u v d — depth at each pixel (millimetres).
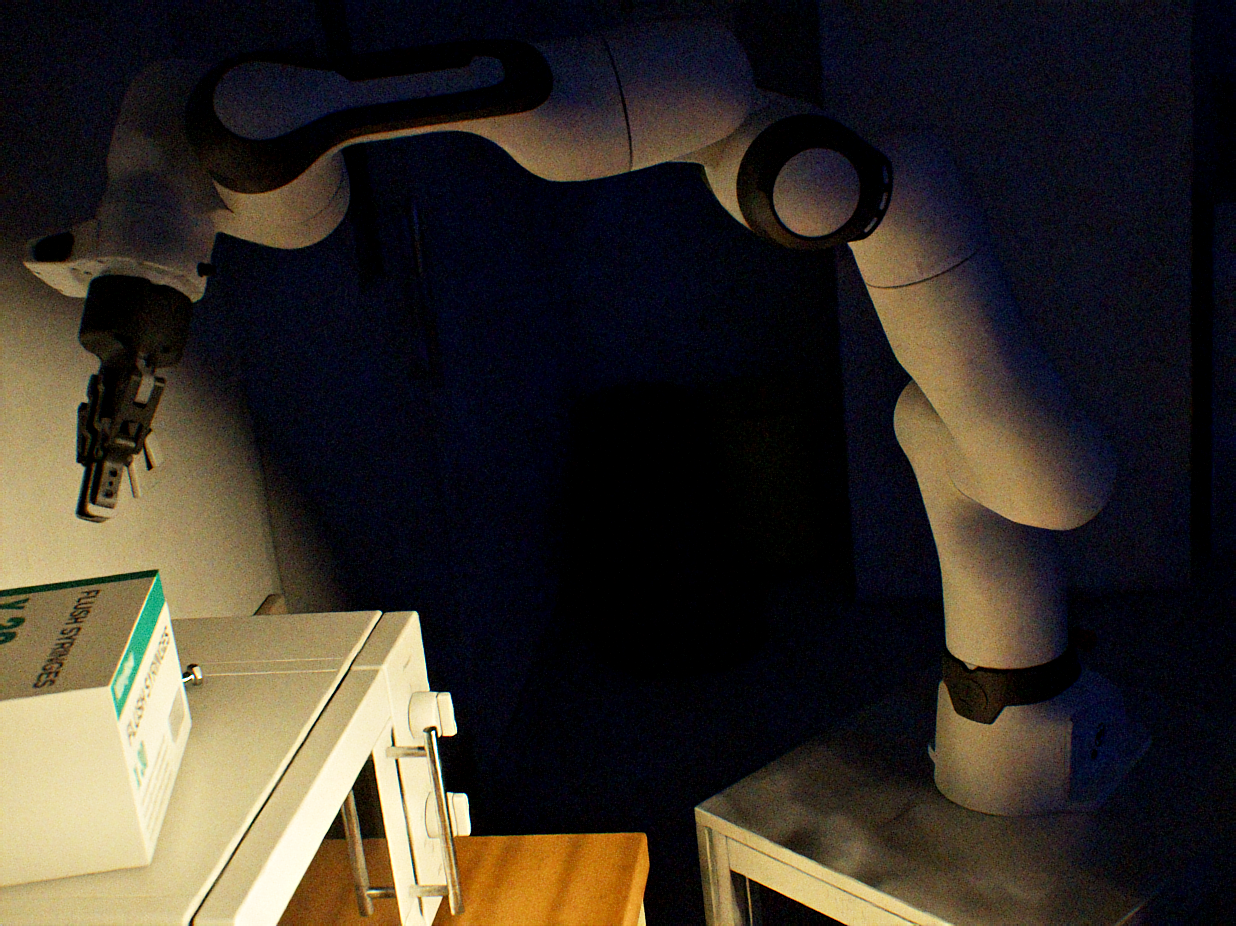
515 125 1236
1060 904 1398
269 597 2238
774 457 4274
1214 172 4213
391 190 2989
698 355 4536
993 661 1503
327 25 2668
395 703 1384
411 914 1395
